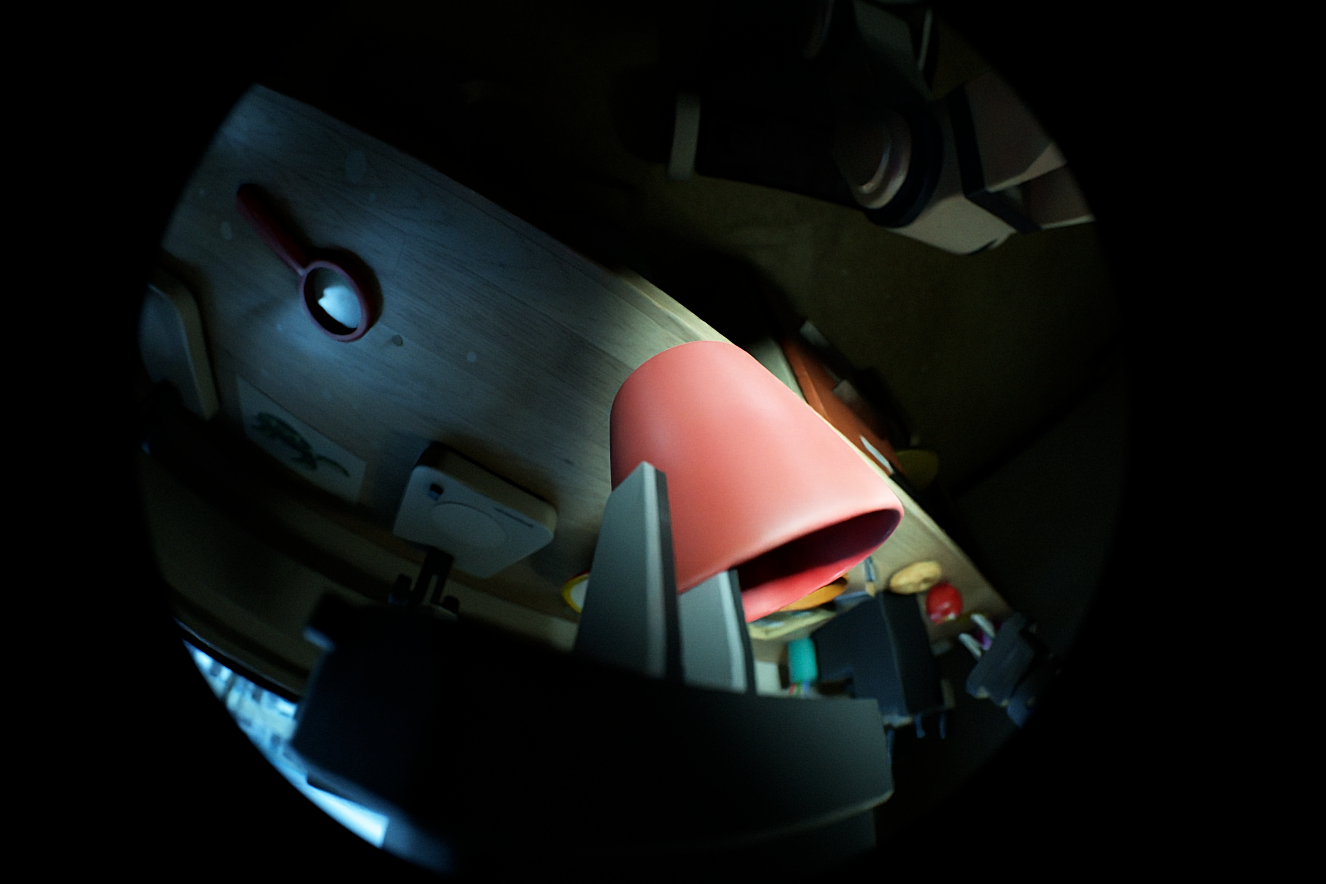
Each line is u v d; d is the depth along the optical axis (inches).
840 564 5.66
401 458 14.78
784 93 20.76
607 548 3.69
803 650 27.72
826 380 24.71
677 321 10.01
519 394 12.00
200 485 14.89
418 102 16.81
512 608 25.16
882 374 43.89
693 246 35.93
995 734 28.84
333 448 14.80
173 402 11.21
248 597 12.98
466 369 11.44
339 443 14.57
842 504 3.24
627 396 5.96
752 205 32.58
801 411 4.61
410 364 11.41
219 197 6.98
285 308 9.96
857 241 33.43
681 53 23.80
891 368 43.14
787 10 16.43
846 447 4.21
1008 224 8.63
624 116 27.96
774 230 33.97
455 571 22.34
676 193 32.52
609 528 3.92
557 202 33.61
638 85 26.00
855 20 12.15
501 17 21.48
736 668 2.49
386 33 20.96
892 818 27.17
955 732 34.40
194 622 10.39
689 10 21.06
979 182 7.62
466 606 23.18
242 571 13.46
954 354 40.50
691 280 38.38
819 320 40.00
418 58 14.98
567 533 17.47
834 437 4.32
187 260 8.26
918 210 10.77
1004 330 36.85
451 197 7.93
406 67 15.18
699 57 23.91
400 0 18.89
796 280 37.21
